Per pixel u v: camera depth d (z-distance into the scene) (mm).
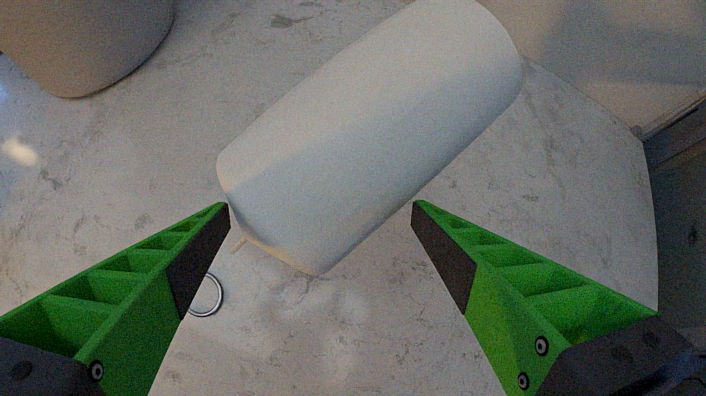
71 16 197
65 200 268
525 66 444
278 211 99
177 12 382
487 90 106
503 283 64
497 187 348
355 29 405
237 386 242
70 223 262
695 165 801
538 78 439
